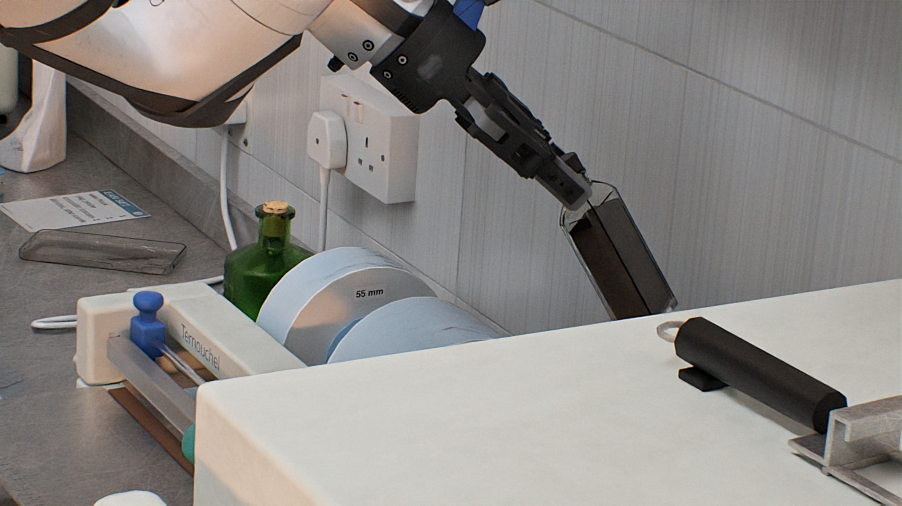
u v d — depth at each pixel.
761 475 1.010
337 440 1.017
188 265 2.435
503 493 0.976
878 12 1.516
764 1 1.623
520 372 1.106
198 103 1.487
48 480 1.730
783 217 1.632
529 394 1.081
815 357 1.149
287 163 2.363
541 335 1.154
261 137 2.414
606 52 1.811
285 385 1.072
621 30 1.788
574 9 1.845
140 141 2.673
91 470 1.752
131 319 1.899
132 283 2.373
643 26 1.761
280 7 1.457
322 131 2.160
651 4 1.748
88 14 1.339
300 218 2.350
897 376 1.132
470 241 2.040
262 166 2.420
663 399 1.085
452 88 1.562
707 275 1.722
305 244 2.347
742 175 1.669
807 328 1.188
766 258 1.655
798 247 1.620
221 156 2.457
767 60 1.628
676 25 1.722
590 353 1.135
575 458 1.015
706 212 1.714
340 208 2.265
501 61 1.956
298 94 2.321
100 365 1.908
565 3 1.856
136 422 1.842
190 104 1.490
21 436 1.803
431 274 2.112
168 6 1.471
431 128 2.080
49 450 1.781
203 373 1.947
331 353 1.898
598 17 1.815
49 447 1.786
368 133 2.123
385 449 1.011
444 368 1.105
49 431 1.815
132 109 2.735
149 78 1.463
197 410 1.071
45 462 1.760
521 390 1.085
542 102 1.905
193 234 2.531
